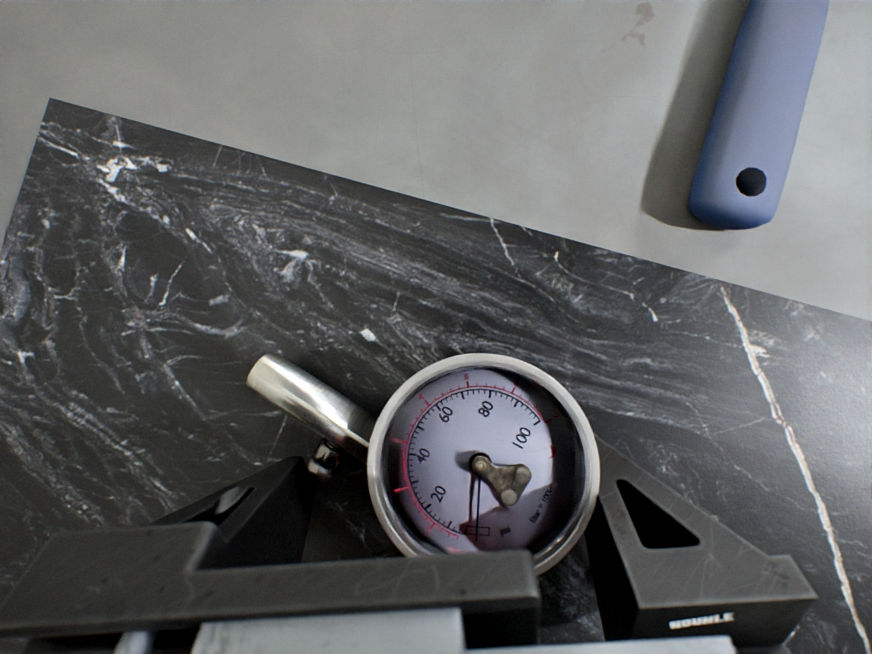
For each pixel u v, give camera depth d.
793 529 0.131
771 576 0.087
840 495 0.131
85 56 0.153
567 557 0.135
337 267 0.143
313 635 0.067
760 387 0.134
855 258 0.135
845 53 0.138
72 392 0.146
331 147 0.146
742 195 0.124
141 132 0.148
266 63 0.149
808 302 0.136
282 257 0.144
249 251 0.145
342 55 0.147
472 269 0.140
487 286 0.140
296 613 0.068
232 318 0.144
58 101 0.151
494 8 0.145
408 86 0.146
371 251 0.142
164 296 0.146
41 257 0.149
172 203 0.147
